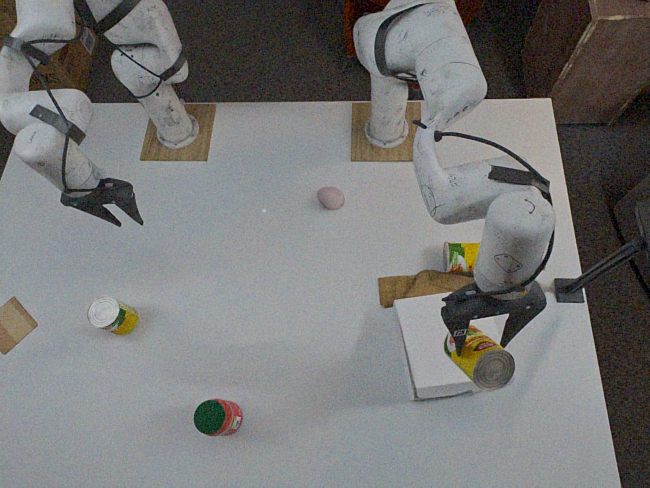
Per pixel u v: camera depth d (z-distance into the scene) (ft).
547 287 3.675
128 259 4.034
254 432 3.415
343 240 3.957
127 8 3.223
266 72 8.305
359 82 8.066
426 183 1.919
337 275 3.839
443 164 4.175
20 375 3.708
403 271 3.811
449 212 1.862
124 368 3.668
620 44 5.866
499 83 7.840
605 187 6.959
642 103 7.479
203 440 3.419
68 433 3.509
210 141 4.448
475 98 2.049
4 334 3.836
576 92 6.700
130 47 3.561
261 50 8.515
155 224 4.149
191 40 8.735
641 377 5.910
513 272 1.813
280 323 3.717
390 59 2.153
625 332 6.134
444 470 3.231
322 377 3.531
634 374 5.929
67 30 2.557
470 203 1.846
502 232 1.700
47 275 4.030
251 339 3.683
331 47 8.422
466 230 3.912
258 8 8.934
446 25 2.078
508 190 1.825
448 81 2.001
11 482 3.408
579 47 5.935
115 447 3.446
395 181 4.143
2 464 3.460
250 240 4.021
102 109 4.705
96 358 3.715
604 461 3.186
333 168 4.242
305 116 4.492
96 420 3.531
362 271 3.837
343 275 3.835
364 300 3.740
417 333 3.243
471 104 2.075
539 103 4.353
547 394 3.373
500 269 1.829
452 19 2.099
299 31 8.629
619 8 5.562
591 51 5.988
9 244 4.176
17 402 3.627
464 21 7.616
